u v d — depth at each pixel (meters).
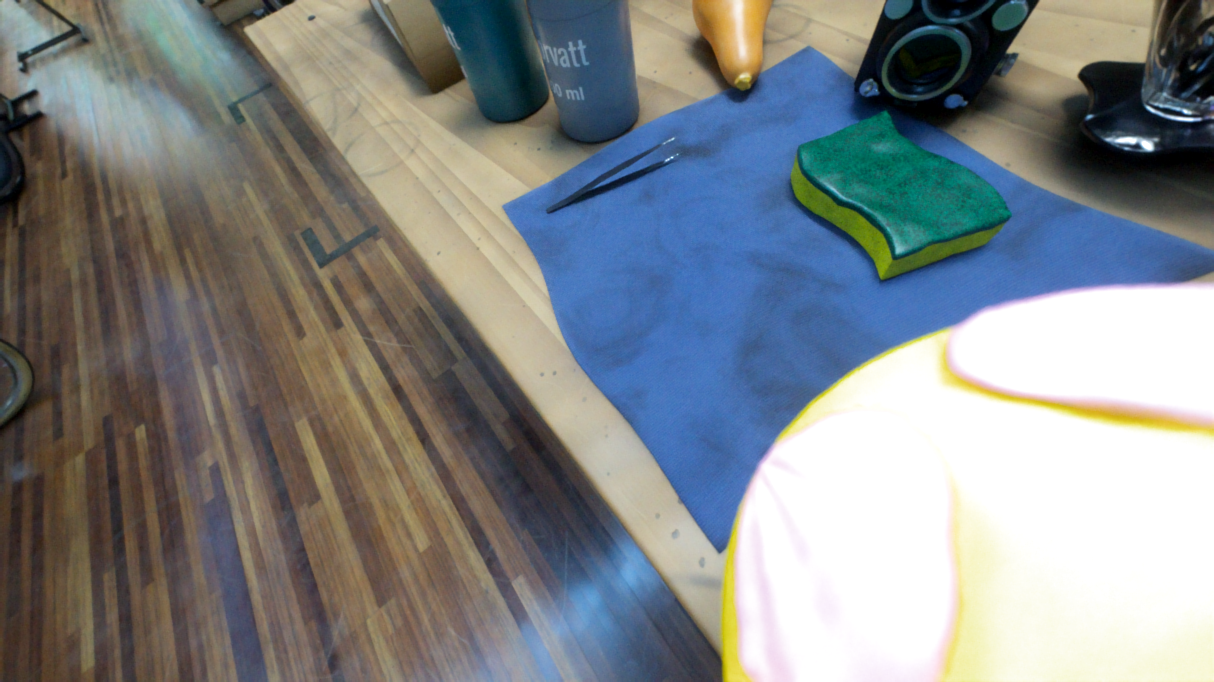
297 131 2.217
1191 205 0.262
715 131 0.370
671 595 0.953
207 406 1.461
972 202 0.259
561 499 1.094
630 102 0.377
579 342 0.294
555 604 0.987
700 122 0.378
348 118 0.495
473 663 0.965
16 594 1.262
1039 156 0.297
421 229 0.383
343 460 1.267
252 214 1.943
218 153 2.248
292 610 1.094
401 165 0.434
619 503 0.240
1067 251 0.261
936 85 0.303
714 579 0.215
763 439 0.241
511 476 1.147
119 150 2.444
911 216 0.262
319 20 0.637
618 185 0.361
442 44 0.458
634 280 0.311
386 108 0.491
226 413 1.432
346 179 1.944
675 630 0.922
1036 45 0.346
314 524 1.190
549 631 0.965
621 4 0.319
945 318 0.255
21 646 1.187
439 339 1.415
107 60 3.104
